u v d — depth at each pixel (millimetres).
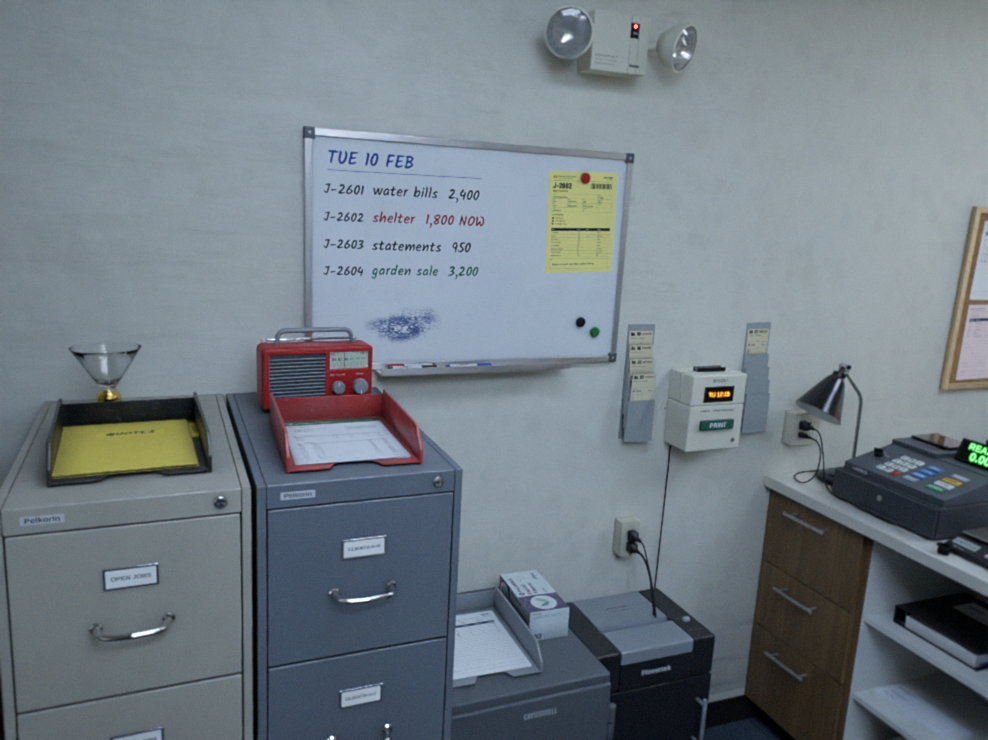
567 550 2475
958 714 2416
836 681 2510
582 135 2186
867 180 2606
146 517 1309
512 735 1897
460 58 2012
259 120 1865
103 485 1341
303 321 2006
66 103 1714
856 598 2432
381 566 1493
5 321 1760
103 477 1359
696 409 2395
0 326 1758
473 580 2367
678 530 2629
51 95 1701
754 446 2675
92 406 1620
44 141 1714
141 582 1327
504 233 2149
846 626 2459
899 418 2909
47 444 1332
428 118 2014
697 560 2690
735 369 2572
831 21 2415
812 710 2604
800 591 2629
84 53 1707
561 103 2142
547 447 2364
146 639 1354
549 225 2195
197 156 1831
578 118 2170
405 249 2054
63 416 1603
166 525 1324
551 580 2477
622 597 2498
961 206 2791
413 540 1506
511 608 2139
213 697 1423
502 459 2314
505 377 2259
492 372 2240
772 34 2346
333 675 1504
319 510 1421
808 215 2546
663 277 2389
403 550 1503
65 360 1821
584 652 2074
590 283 2285
